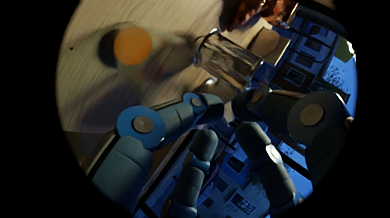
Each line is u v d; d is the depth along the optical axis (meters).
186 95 0.074
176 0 0.179
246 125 0.094
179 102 0.066
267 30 0.506
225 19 0.295
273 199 0.064
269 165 0.076
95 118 0.174
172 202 0.071
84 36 0.118
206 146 0.101
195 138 0.108
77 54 0.121
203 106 0.076
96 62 0.141
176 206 0.070
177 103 0.065
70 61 0.117
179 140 0.984
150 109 0.051
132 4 0.139
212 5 0.239
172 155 1.043
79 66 0.128
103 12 0.121
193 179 0.085
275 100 0.053
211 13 0.249
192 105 0.071
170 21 0.191
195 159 0.095
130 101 0.211
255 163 0.083
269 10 0.382
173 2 0.178
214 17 0.262
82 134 0.441
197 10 0.219
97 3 0.111
